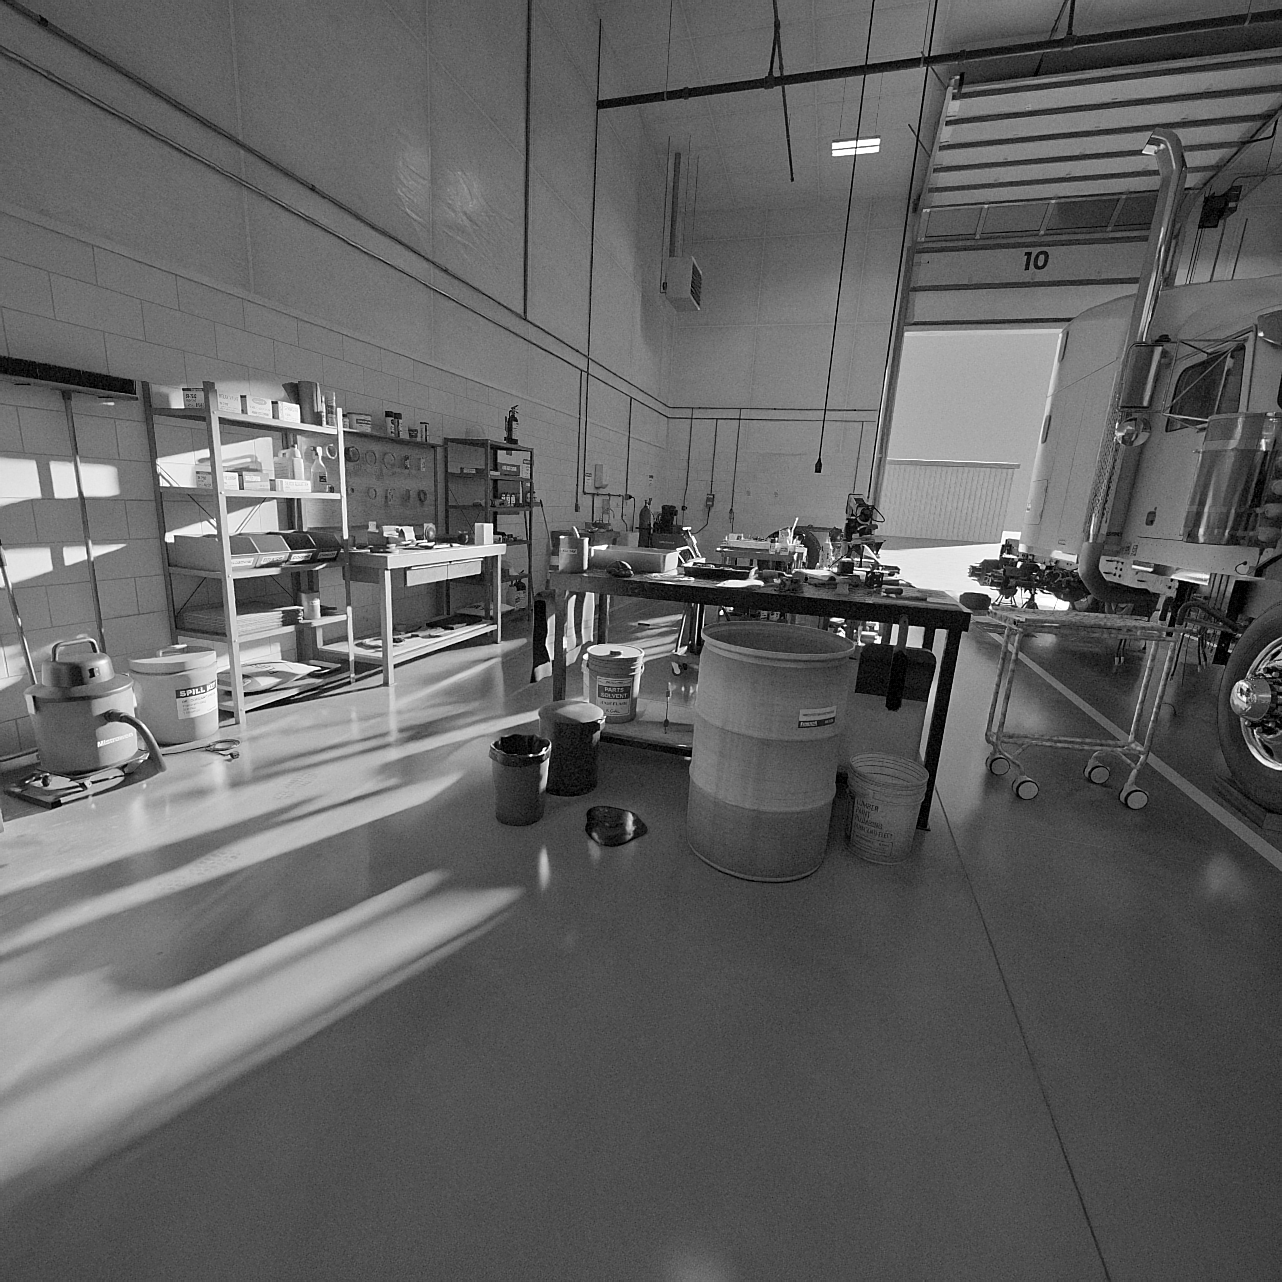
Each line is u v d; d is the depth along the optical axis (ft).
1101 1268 3.900
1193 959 6.763
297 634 14.597
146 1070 4.833
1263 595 13.840
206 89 11.225
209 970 5.844
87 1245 3.724
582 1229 3.950
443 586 19.411
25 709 9.764
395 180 15.874
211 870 7.324
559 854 8.056
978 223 34.472
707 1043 5.363
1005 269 35.086
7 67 8.669
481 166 19.218
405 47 15.652
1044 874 8.234
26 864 7.239
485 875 7.527
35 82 8.972
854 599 8.955
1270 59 23.178
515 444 20.790
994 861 8.478
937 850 8.675
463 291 19.115
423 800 9.244
